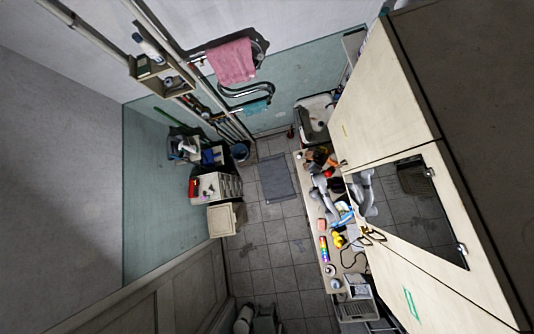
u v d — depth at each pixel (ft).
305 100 5.139
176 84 3.405
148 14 2.323
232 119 5.180
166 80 3.409
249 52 2.893
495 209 0.814
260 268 6.940
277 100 5.135
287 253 6.845
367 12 2.926
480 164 0.859
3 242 1.997
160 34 2.407
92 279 2.709
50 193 2.470
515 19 0.952
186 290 4.924
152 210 4.091
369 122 1.553
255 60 3.467
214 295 6.159
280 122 6.800
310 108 5.558
